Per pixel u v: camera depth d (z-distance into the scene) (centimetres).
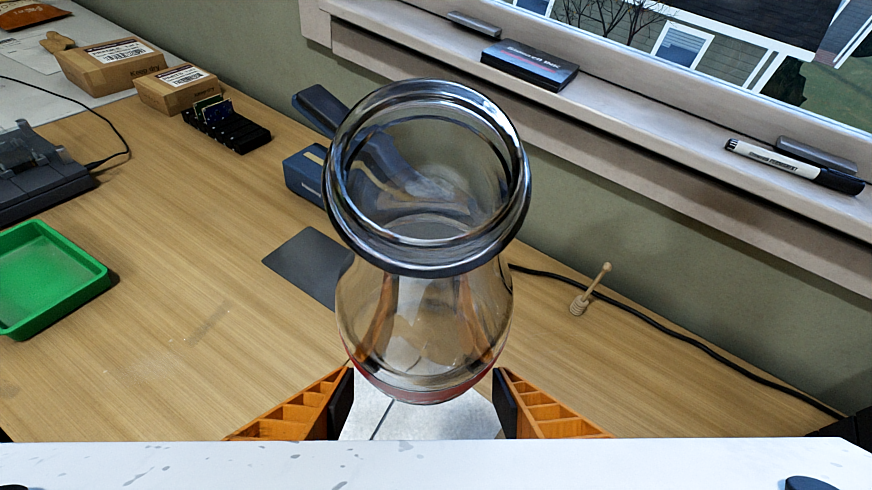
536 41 55.6
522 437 11.1
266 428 10.2
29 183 57.1
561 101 49.5
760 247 50.1
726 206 49.5
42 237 55.7
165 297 52.9
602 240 63.6
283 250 61.0
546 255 68.8
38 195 57.4
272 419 10.3
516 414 11.7
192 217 62.7
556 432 10.4
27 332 46.1
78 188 61.2
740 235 50.6
